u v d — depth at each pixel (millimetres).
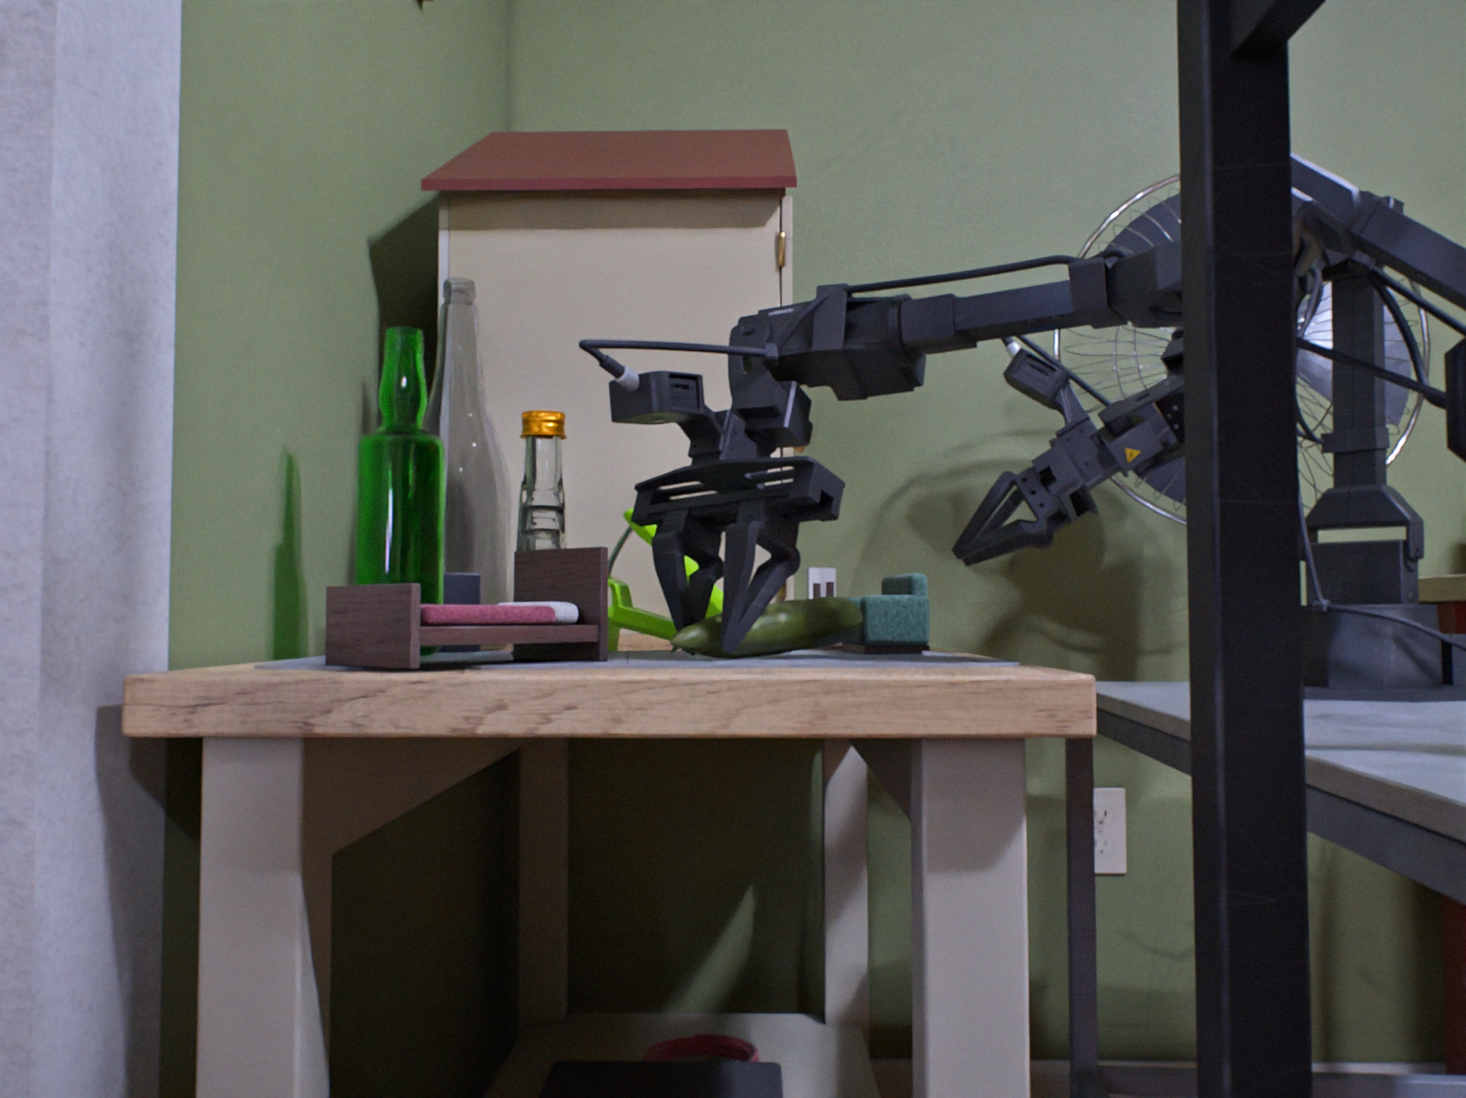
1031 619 1821
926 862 703
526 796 1690
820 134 1863
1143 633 1817
